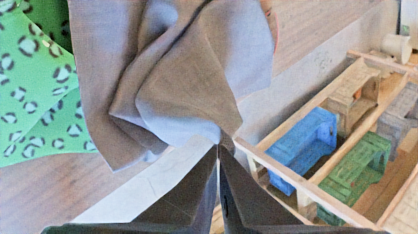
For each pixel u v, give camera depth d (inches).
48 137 7.72
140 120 8.61
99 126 7.67
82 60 6.46
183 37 8.54
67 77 6.36
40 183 8.21
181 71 8.86
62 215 9.10
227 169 3.99
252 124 69.57
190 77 9.06
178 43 8.52
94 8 6.27
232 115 9.41
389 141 56.70
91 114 7.24
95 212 52.07
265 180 71.30
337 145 79.70
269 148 65.93
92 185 9.44
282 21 11.84
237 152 70.30
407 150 70.41
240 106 64.61
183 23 7.91
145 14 7.86
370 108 86.93
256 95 66.40
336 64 83.15
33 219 8.45
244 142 65.90
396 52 93.47
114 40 7.38
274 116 73.67
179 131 6.95
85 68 6.61
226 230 4.03
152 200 59.79
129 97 8.26
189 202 3.20
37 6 5.88
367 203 63.06
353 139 57.93
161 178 58.93
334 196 51.16
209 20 8.98
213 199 4.31
